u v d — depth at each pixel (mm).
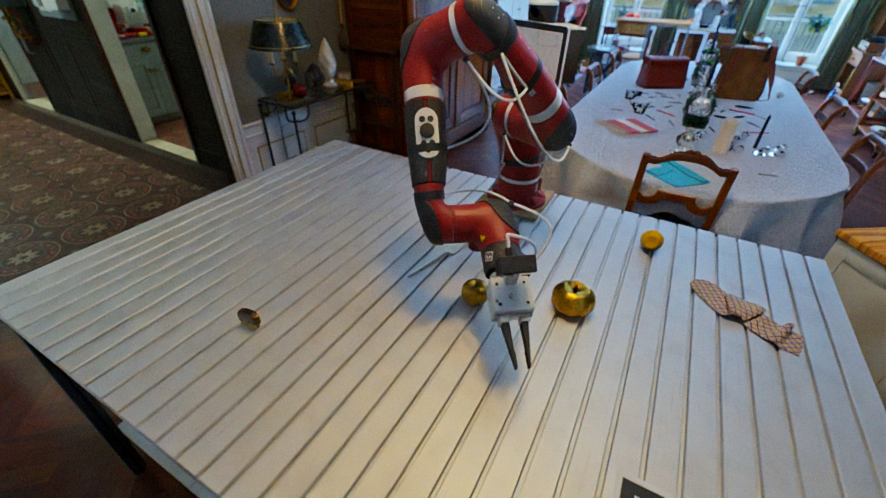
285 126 2995
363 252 1167
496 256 794
